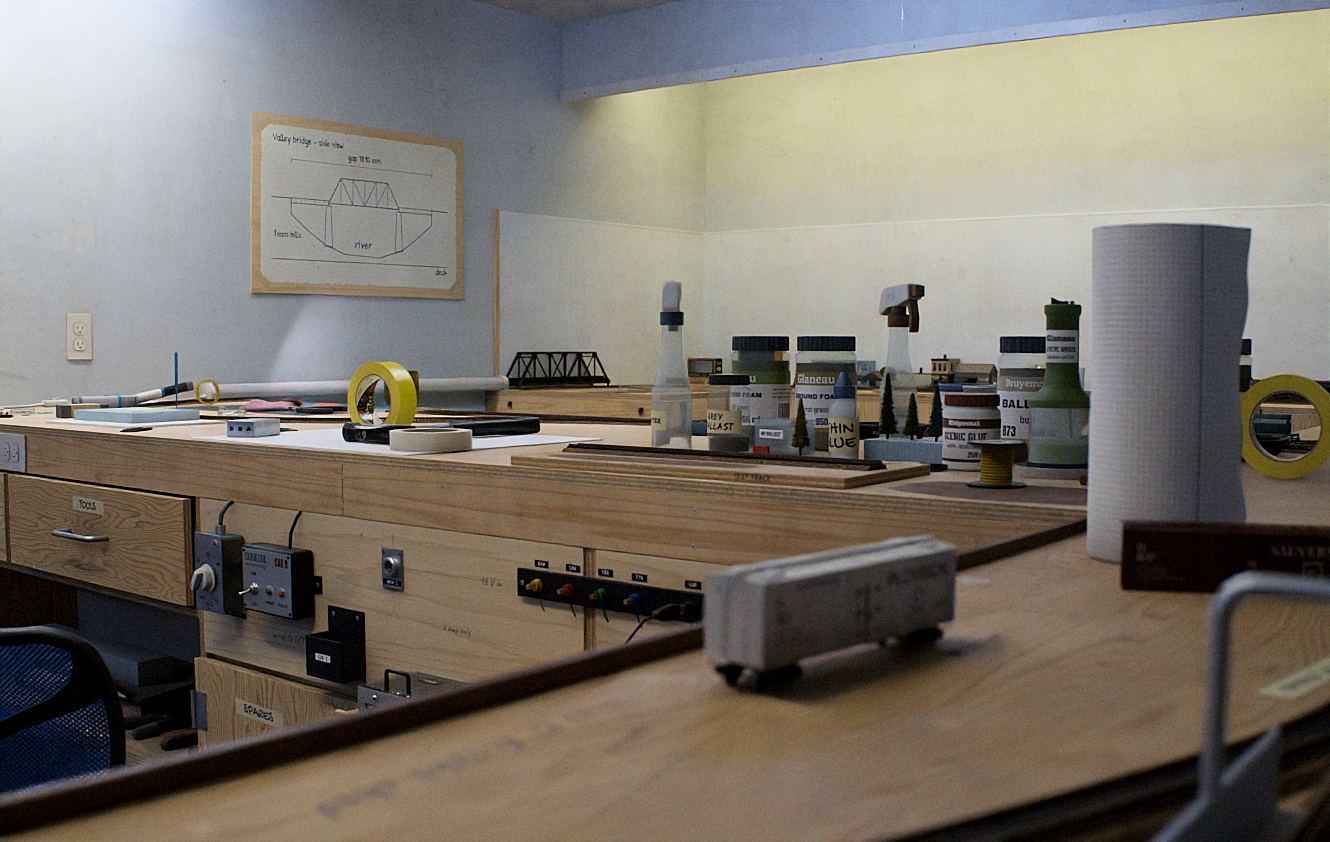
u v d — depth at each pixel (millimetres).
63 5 3174
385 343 4062
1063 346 1495
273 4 3676
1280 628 686
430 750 484
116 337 3348
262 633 1973
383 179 4019
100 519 2223
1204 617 719
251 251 3659
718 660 630
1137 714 529
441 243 4216
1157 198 4230
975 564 901
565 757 478
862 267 4875
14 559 2436
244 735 1990
